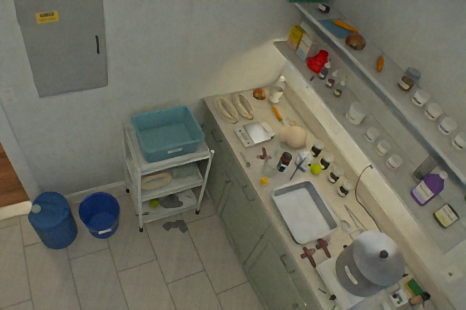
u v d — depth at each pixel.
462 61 1.273
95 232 2.309
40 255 2.252
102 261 2.327
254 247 2.139
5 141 1.785
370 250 1.432
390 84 1.439
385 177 1.513
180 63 1.972
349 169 2.016
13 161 1.928
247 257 2.281
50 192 2.182
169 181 2.311
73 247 2.344
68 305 2.086
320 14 1.740
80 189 2.481
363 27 1.701
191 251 2.515
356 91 1.861
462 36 1.246
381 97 1.712
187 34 1.829
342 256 1.532
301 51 1.976
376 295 1.602
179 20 1.733
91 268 2.278
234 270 2.483
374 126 1.731
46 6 1.264
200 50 1.961
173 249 2.497
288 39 2.054
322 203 1.842
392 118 1.679
